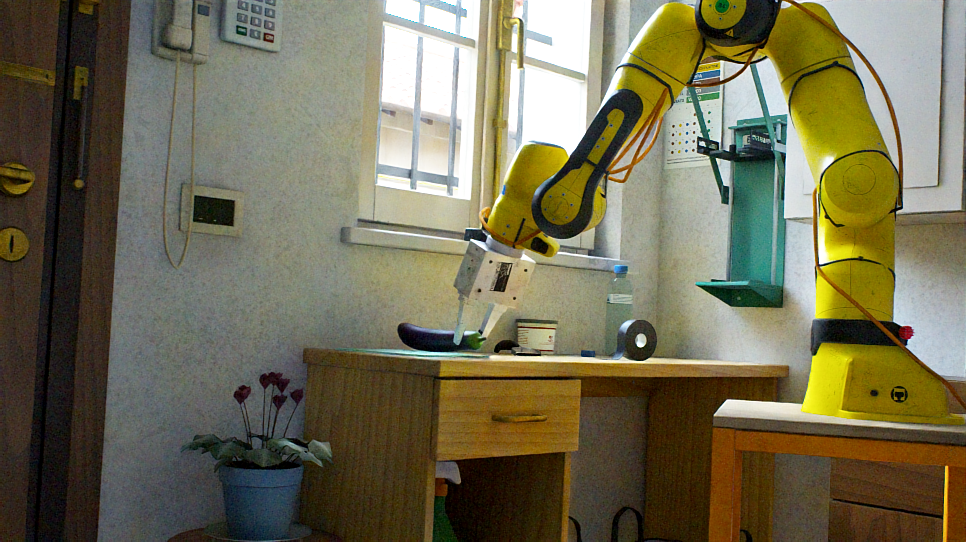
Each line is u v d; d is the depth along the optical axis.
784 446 1.392
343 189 1.986
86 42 1.626
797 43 1.563
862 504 2.042
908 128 2.026
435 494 1.800
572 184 1.656
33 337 1.574
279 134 1.888
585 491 2.474
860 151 1.465
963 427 1.411
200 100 1.779
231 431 1.821
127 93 1.689
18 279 1.558
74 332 1.614
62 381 1.601
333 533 1.824
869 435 1.362
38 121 1.579
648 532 2.598
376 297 2.041
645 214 2.634
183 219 1.750
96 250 1.640
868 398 1.490
